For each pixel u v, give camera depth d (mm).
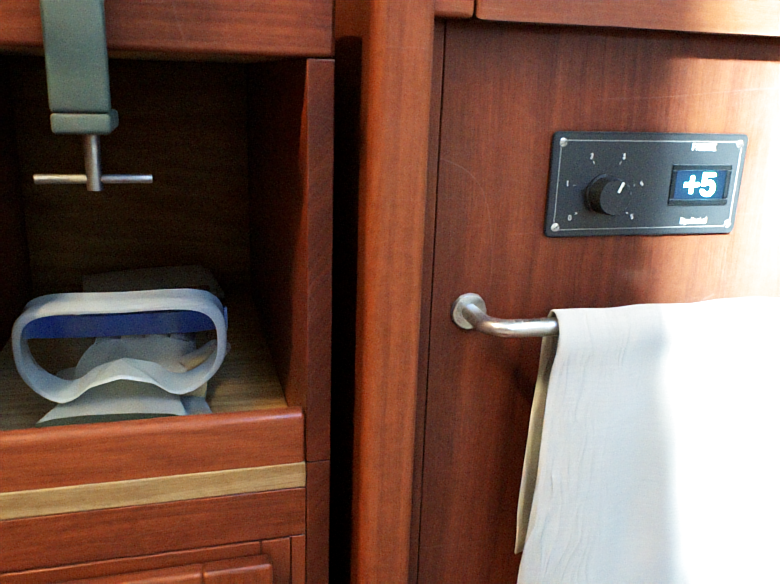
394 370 473
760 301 510
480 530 554
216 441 514
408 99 426
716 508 550
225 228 919
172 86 858
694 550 553
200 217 907
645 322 481
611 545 522
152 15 427
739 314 499
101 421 529
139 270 868
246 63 831
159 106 860
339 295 585
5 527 491
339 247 577
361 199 498
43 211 859
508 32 453
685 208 517
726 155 514
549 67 466
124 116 853
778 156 529
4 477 483
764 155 526
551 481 492
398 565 516
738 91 506
